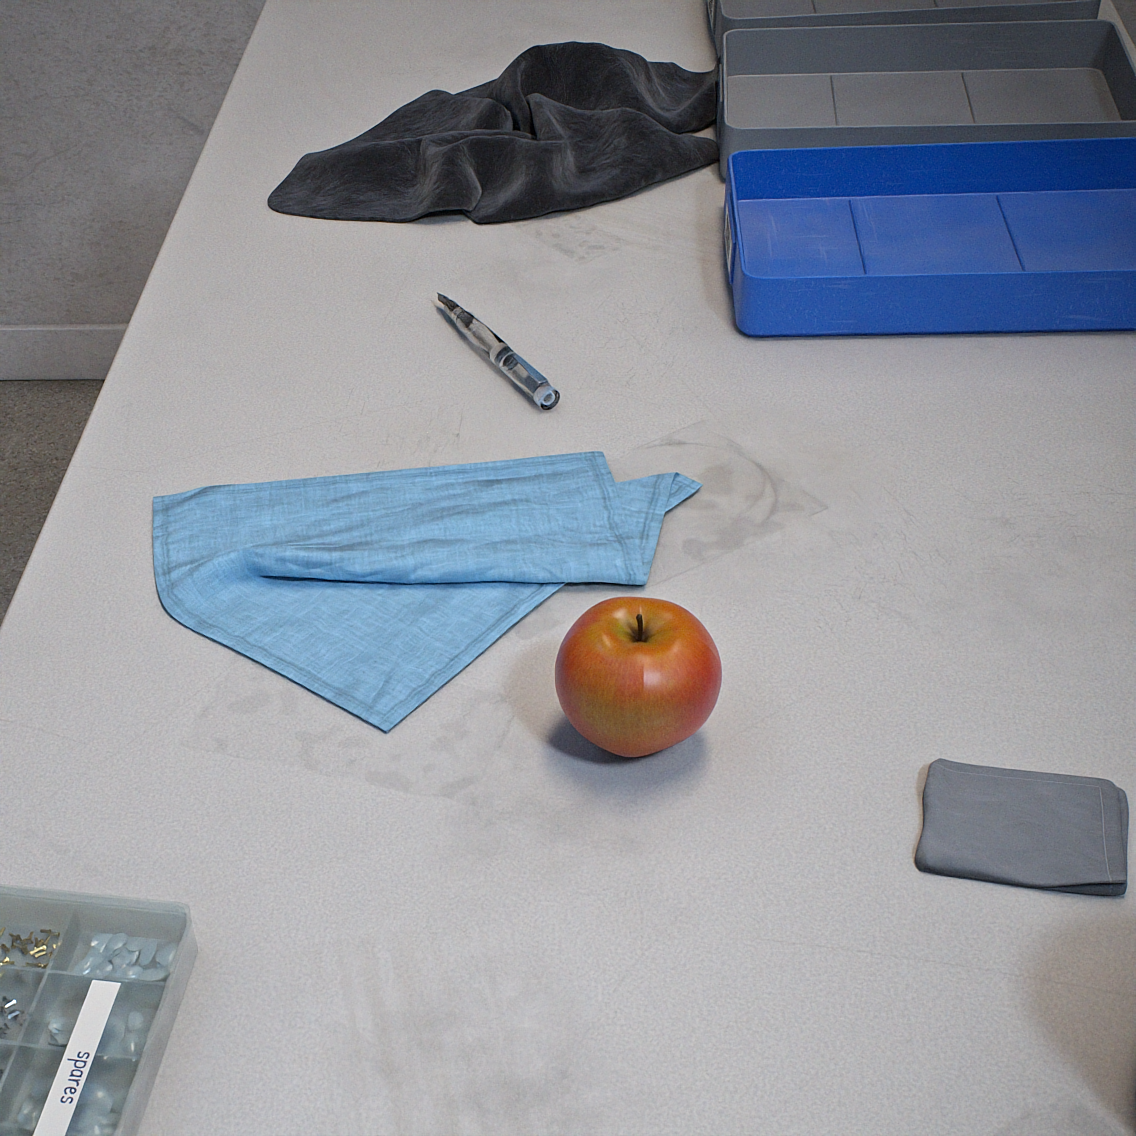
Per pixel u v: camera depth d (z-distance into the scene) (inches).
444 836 28.52
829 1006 25.29
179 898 28.04
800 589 32.38
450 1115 24.50
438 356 39.73
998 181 42.26
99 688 32.11
